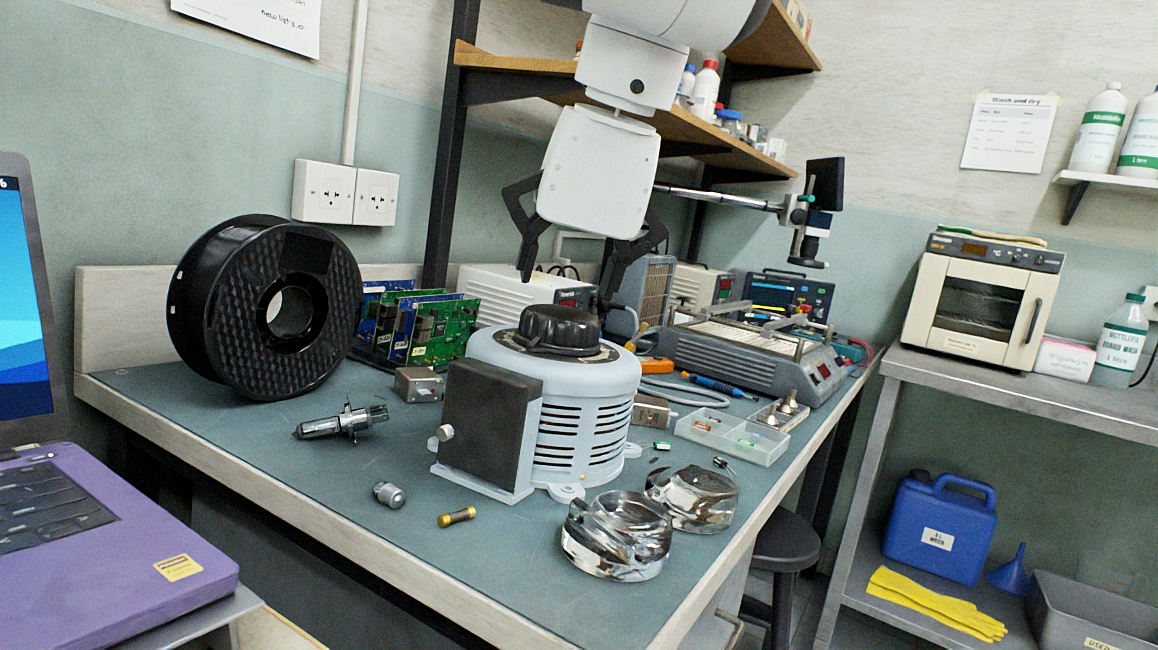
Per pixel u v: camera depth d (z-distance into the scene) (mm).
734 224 2155
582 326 652
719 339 1156
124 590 338
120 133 711
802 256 1578
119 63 695
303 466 586
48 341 474
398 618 593
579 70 538
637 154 561
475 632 455
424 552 488
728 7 420
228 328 647
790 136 2042
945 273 1587
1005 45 1748
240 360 667
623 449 697
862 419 2013
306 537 579
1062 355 1602
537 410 585
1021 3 1723
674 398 977
